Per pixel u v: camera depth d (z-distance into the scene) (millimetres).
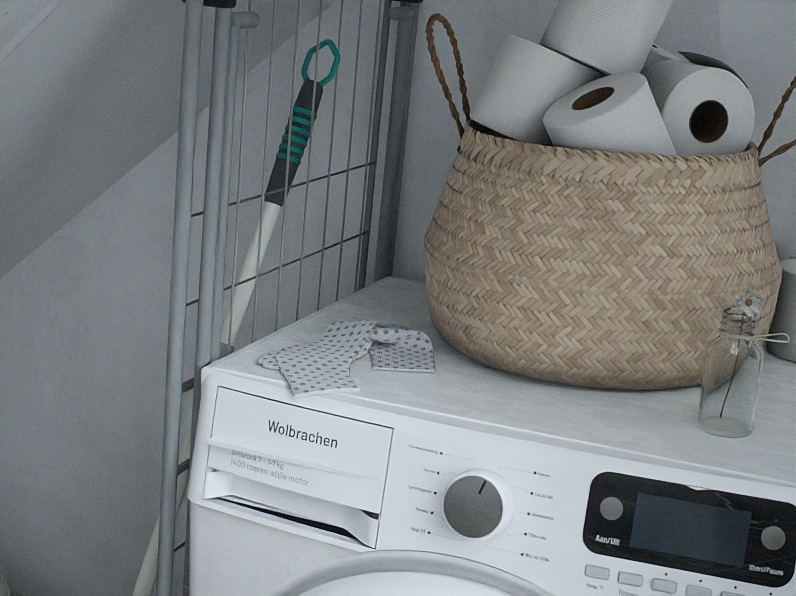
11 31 1122
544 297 1178
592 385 1210
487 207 1223
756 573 1016
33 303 1947
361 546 1136
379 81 1578
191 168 1174
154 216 1821
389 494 1126
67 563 2036
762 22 1432
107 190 1845
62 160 1577
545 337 1189
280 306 1770
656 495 1040
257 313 1787
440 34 1589
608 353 1184
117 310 1885
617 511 1048
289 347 1273
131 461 1937
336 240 1712
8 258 1874
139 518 1955
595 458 1063
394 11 1493
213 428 1209
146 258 1843
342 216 1700
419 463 1115
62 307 1925
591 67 1271
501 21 1554
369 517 1137
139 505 1949
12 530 2070
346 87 1657
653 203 1167
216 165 1183
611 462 1058
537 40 1541
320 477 1155
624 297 1162
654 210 1167
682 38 1472
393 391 1183
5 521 2071
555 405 1170
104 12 1209
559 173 1178
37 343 1961
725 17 1447
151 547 1393
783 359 1350
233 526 1205
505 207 1208
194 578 1245
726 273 1192
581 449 1073
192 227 1799
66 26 1186
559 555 1067
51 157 1539
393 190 1585
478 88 1585
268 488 1206
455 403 1161
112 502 1970
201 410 1220
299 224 1729
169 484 1258
